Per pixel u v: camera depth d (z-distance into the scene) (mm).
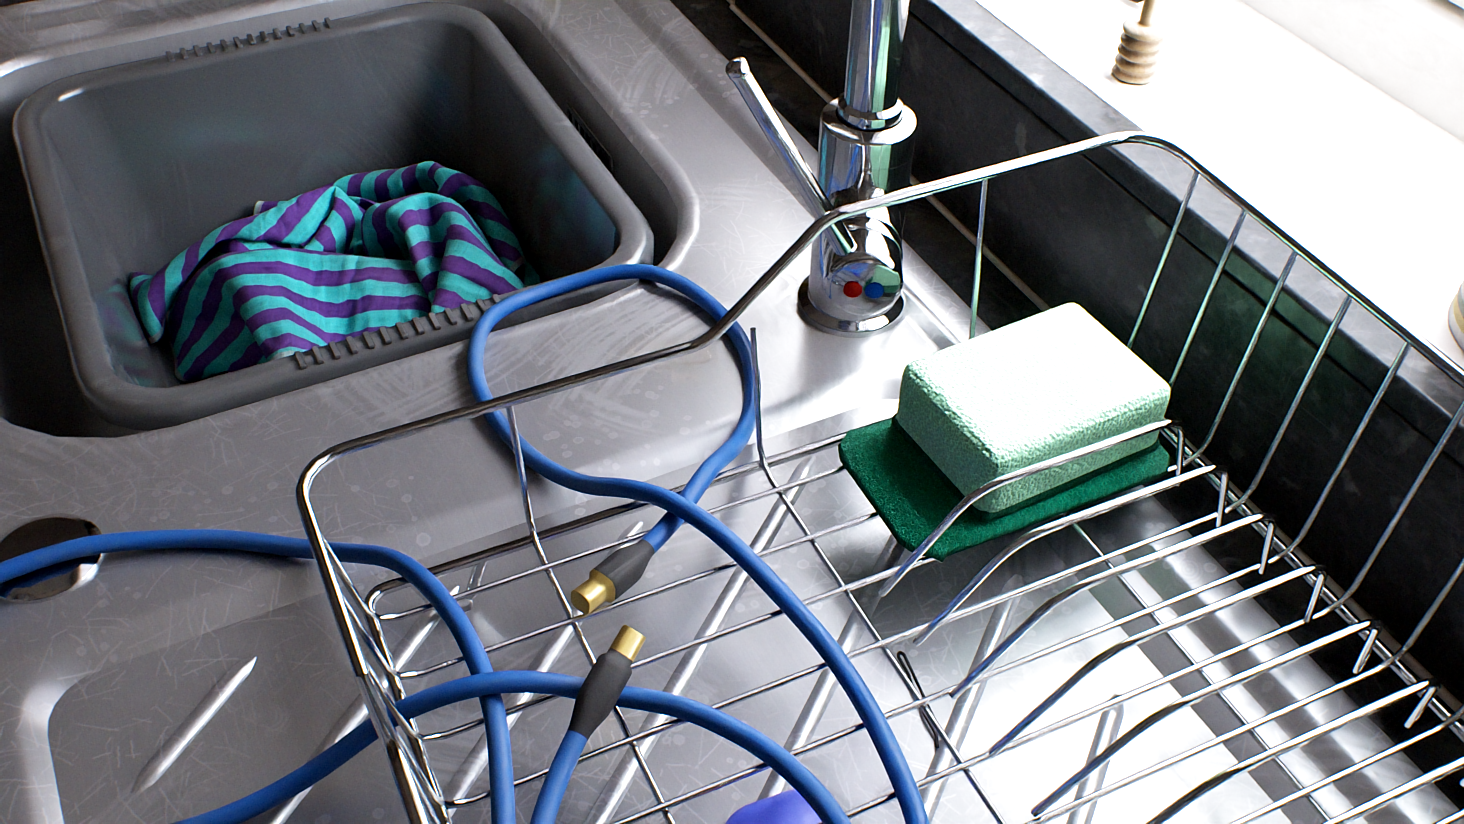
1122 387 553
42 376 852
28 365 834
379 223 888
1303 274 549
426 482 608
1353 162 608
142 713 529
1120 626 565
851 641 555
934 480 565
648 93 840
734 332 671
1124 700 501
